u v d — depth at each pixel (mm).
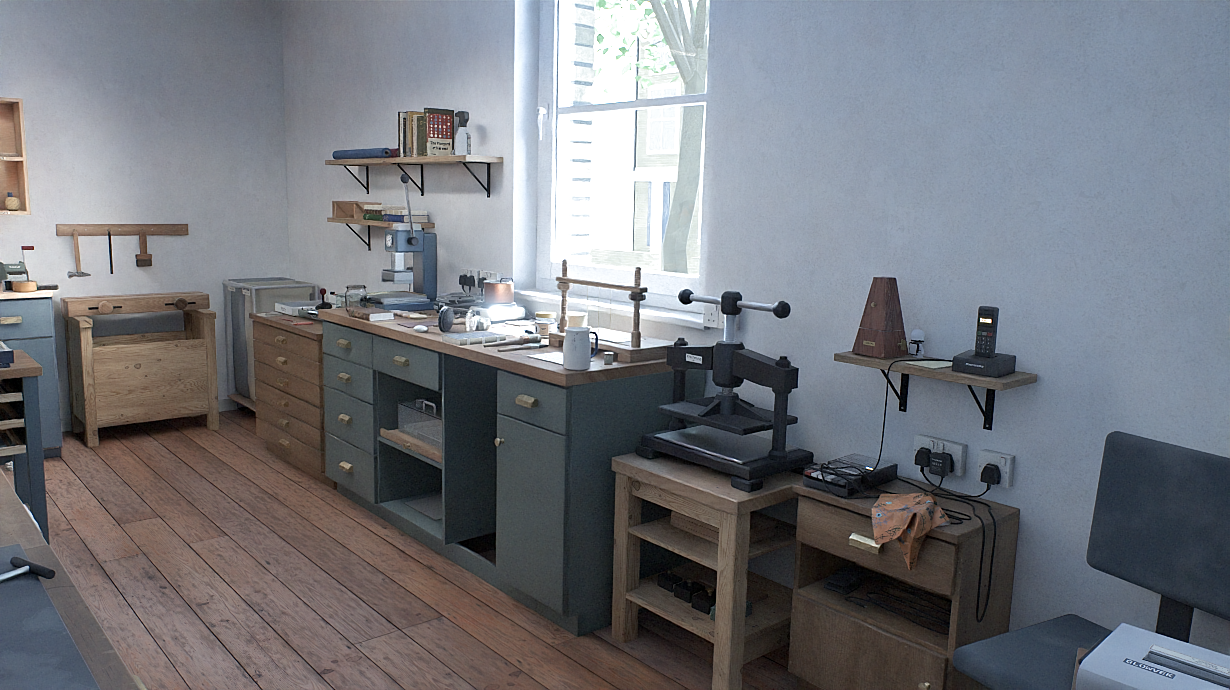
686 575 3107
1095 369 2261
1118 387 2224
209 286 5847
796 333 2956
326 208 5635
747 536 2604
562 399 2889
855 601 2537
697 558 2697
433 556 3676
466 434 3582
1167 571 2026
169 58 5521
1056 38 2268
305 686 2690
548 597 3035
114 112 5368
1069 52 2247
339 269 5563
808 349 2925
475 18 4218
